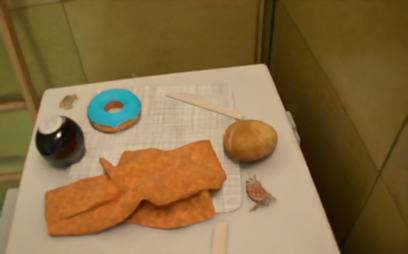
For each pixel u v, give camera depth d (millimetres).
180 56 1037
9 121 1123
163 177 501
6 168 1280
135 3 903
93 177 572
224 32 999
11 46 810
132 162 541
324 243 487
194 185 497
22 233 513
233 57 1063
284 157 594
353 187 560
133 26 949
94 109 636
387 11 406
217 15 958
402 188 421
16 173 1052
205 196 512
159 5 916
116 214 492
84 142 596
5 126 1136
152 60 1035
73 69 1019
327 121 637
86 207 511
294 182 559
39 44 946
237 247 490
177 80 742
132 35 968
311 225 507
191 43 1011
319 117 674
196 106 682
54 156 555
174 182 500
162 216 520
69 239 505
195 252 487
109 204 527
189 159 554
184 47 1017
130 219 520
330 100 613
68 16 901
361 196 535
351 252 587
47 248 496
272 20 816
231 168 580
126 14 922
